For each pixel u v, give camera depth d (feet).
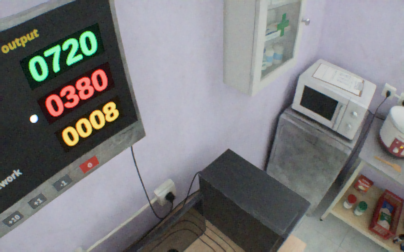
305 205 2.422
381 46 3.996
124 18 1.647
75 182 1.785
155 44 1.996
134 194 2.799
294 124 4.641
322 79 4.215
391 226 4.624
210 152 3.715
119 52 1.559
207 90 2.885
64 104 1.420
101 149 1.854
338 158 4.213
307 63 5.174
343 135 4.255
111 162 2.277
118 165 2.370
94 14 1.275
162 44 2.052
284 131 4.938
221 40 2.613
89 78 1.479
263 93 4.117
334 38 4.775
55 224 2.019
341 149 4.090
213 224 3.443
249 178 2.720
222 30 2.539
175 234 2.448
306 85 4.335
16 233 1.661
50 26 1.098
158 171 2.944
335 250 5.155
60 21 1.131
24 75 1.111
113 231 2.747
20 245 1.739
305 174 5.124
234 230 2.971
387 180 5.392
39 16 1.015
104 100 1.660
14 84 1.081
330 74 4.358
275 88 4.416
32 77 1.157
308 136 4.520
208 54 2.574
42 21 1.044
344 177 6.606
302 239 5.515
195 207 2.468
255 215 2.378
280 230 2.236
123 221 2.887
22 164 1.328
